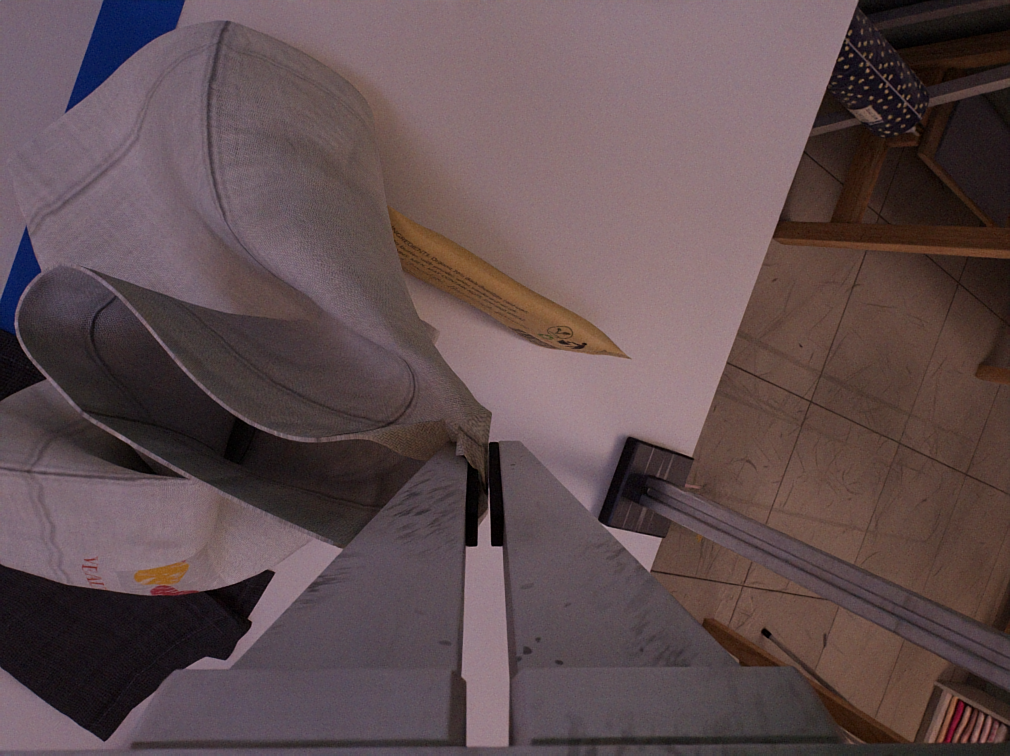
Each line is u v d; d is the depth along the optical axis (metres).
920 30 1.686
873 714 2.849
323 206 0.190
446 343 0.377
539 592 0.087
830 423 2.234
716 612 2.119
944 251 1.555
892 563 2.660
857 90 1.386
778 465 2.131
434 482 0.122
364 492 0.165
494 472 0.130
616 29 0.393
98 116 0.270
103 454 0.272
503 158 0.372
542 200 0.391
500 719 0.457
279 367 0.192
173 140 0.229
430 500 0.114
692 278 0.467
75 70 0.266
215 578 0.296
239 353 0.187
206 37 0.240
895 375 2.384
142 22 0.274
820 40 0.485
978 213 1.873
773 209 0.496
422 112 0.343
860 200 1.734
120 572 0.263
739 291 0.495
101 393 0.179
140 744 0.059
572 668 0.069
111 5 0.268
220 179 0.197
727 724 0.062
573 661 0.073
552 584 0.089
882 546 2.590
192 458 0.164
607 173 0.411
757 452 2.061
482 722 0.449
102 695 0.313
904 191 2.183
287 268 0.175
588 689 0.066
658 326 0.459
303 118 0.225
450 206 0.361
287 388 0.180
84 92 0.269
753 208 0.484
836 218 1.772
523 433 0.418
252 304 0.279
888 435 2.444
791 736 0.061
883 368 2.334
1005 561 3.253
